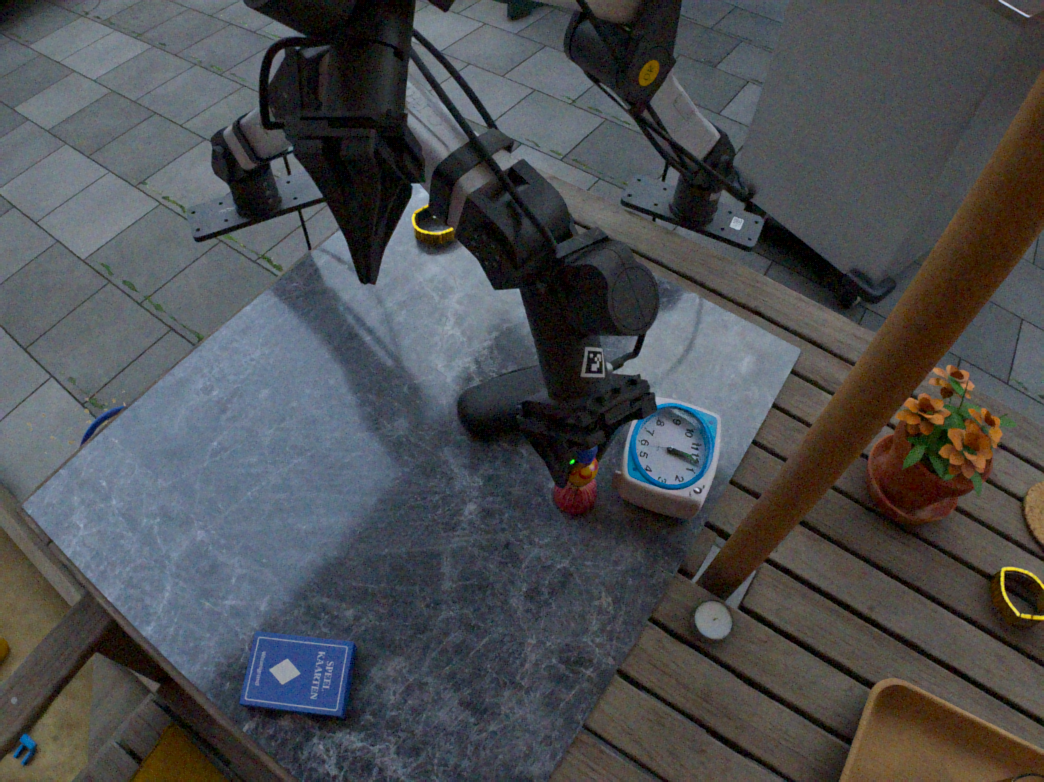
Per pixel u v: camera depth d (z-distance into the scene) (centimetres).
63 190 205.5
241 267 187.6
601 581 65.5
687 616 64.0
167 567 64.1
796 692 60.0
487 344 81.3
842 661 61.7
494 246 53.1
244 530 66.8
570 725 57.8
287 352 79.5
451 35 264.2
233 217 91.3
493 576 65.4
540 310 56.9
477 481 71.1
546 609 63.7
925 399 63.7
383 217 49.1
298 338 80.8
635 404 58.5
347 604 63.1
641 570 66.2
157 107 232.2
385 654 60.7
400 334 81.7
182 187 206.7
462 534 67.7
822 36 145.4
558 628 62.7
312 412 75.0
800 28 148.9
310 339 80.8
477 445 73.5
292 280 86.0
